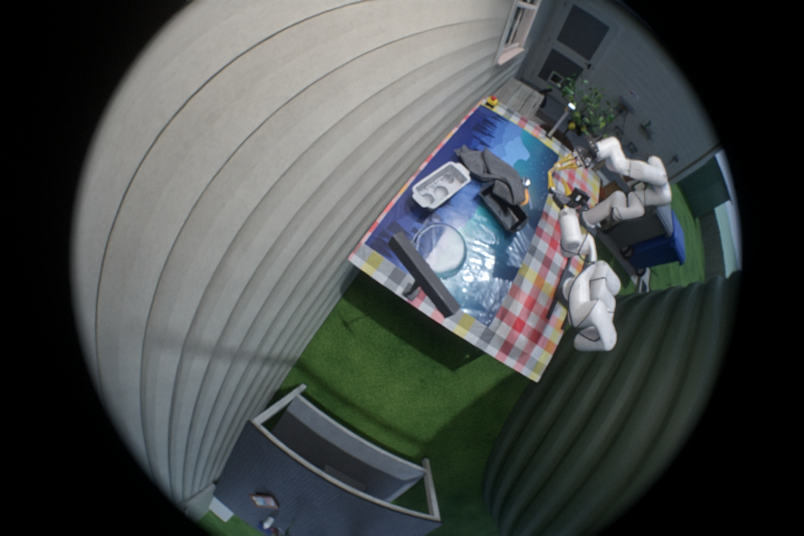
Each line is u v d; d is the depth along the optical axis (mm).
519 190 970
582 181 1045
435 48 501
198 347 388
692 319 322
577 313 503
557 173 1043
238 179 319
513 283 888
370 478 1008
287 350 1125
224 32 85
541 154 1069
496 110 1147
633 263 1602
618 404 527
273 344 903
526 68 2156
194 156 196
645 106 1004
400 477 1019
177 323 289
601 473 287
